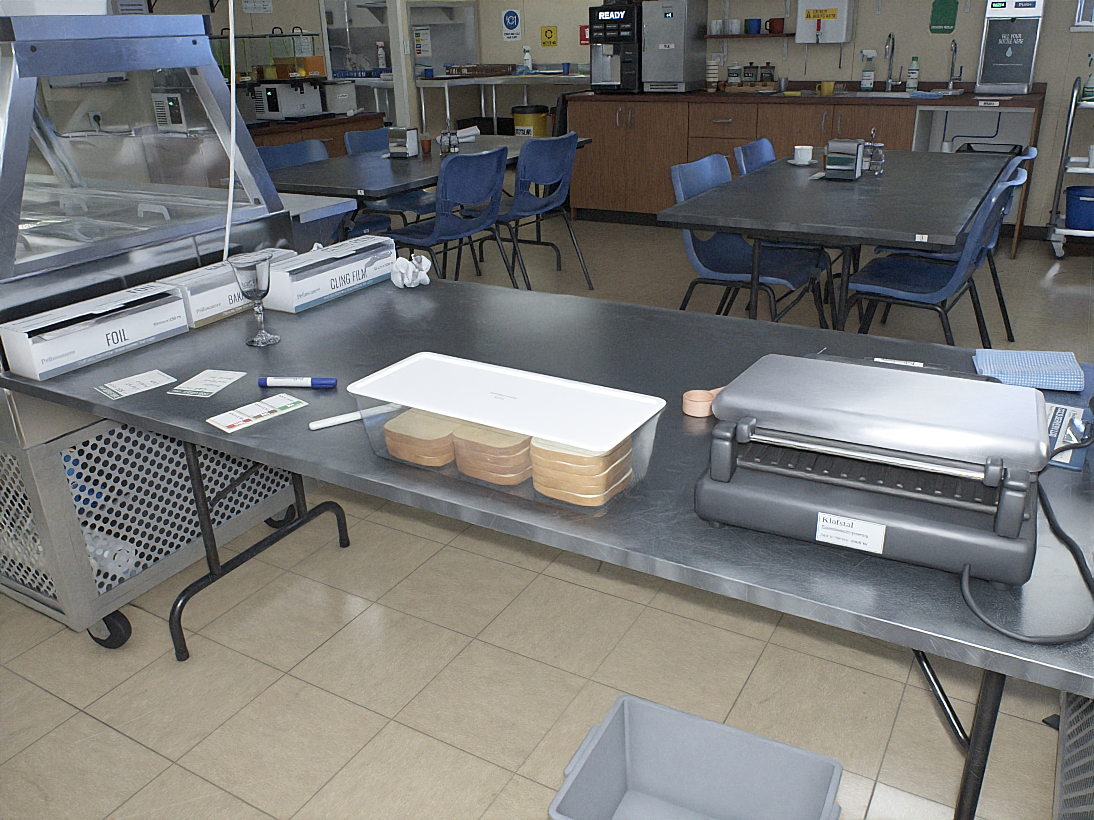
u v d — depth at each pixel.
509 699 1.860
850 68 5.742
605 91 6.087
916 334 3.936
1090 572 0.937
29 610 2.200
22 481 1.819
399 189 3.555
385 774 1.679
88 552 1.902
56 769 1.709
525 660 1.975
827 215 2.744
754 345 1.653
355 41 9.808
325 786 1.656
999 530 0.890
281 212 2.199
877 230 2.535
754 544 1.021
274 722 1.816
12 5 1.869
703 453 1.242
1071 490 1.113
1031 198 5.479
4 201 1.620
